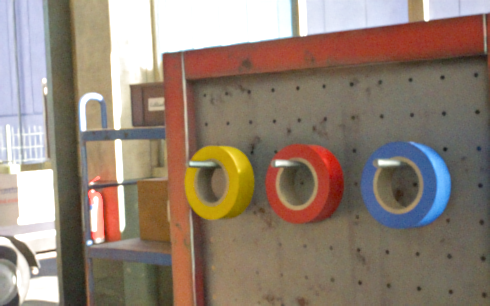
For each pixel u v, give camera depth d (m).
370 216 0.703
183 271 0.826
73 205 7.754
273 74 0.759
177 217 0.828
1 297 8.433
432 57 0.647
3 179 8.327
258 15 6.490
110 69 6.907
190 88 0.819
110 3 6.881
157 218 3.528
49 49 7.592
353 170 0.711
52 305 8.932
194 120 0.822
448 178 0.629
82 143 3.474
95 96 3.519
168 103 0.827
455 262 0.656
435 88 0.659
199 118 0.818
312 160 0.687
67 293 7.696
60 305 7.695
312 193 0.739
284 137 0.755
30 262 8.723
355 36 0.688
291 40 0.729
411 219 0.628
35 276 10.769
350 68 0.707
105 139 3.377
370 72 0.695
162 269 7.164
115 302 7.026
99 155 7.052
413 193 0.676
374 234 0.701
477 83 0.637
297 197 0.719
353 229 0.714
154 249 3.301
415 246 0.678
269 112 0.764
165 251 3.235
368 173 0.653
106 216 7.038
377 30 0.675
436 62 0.657
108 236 7.036
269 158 0.767
